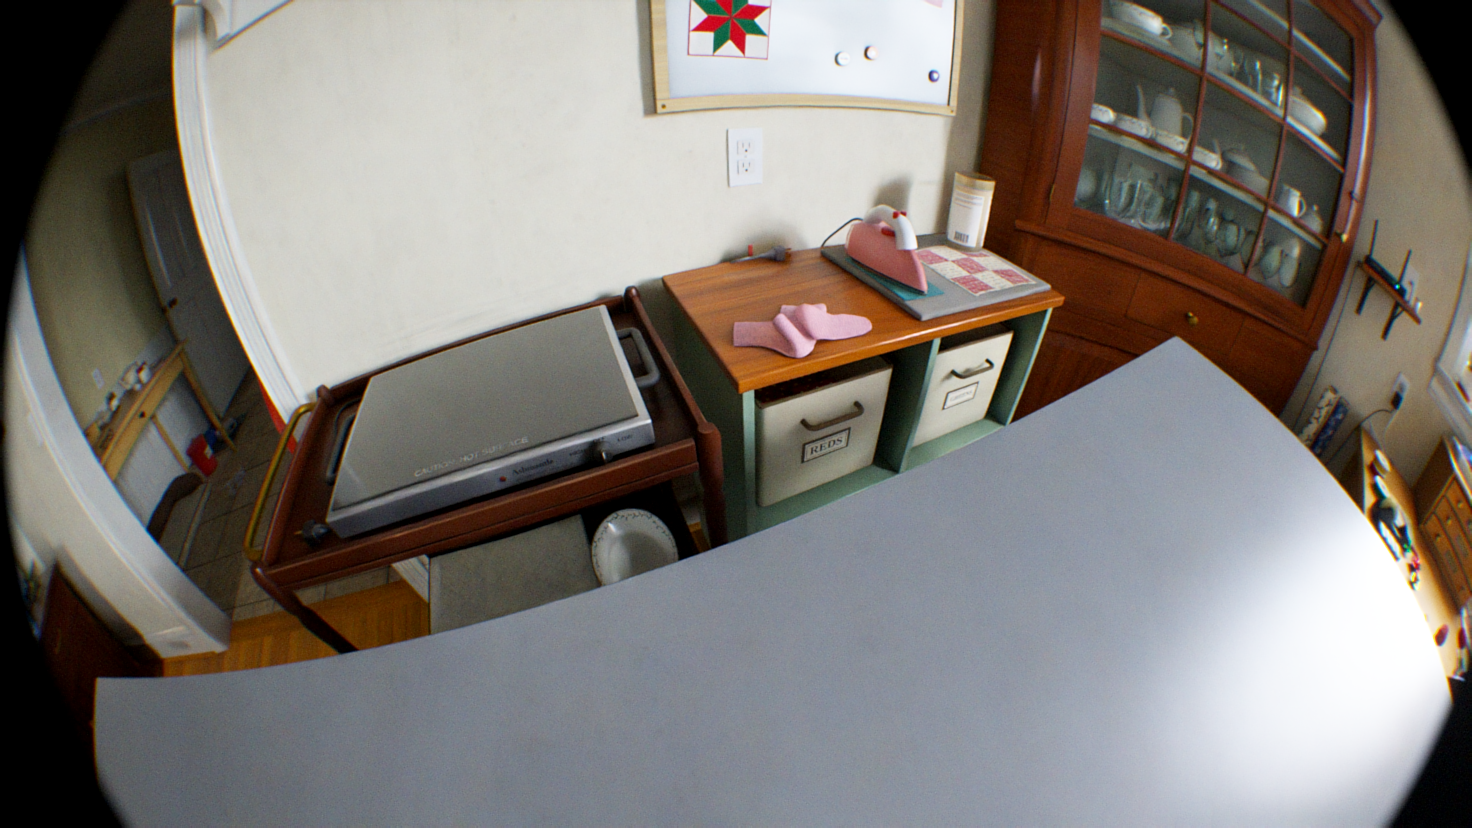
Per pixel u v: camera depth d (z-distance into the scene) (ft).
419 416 1.779
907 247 2.444
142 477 3.053
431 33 1.439
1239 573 0.868
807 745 0.743
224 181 1.148
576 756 0.707
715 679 0.851
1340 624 0.559
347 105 1.421
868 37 2.352
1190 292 2.760
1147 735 0.624
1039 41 2.223
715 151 2.571
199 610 2.286
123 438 1.986
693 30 1.995
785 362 2.071
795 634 0.928
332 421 2.014
